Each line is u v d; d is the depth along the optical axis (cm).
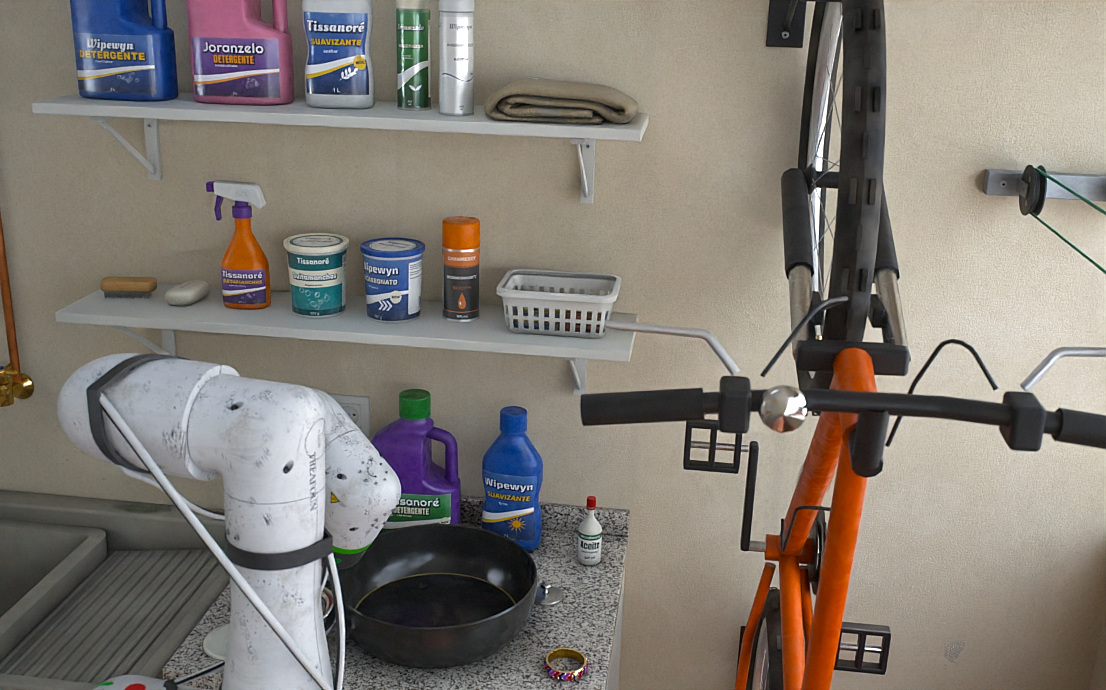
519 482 204.3
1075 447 200.4
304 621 120.5
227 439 114.0
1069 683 214.8
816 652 133.9
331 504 157.7
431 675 172.3
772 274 198.0
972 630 214.1
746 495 178.5
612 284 197.8
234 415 114.2
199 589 208.0
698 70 189.0
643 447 211.4
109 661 187.5
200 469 118.5
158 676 181.8
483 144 197.7
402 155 200.2
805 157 185.4
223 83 185.5
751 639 185.4
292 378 216.6
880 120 126.0
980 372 198.5
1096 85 181.4
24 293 218.5
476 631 170.7
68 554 224.5
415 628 168.6
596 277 199.1
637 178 195.9
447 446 206.4
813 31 173.3
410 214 203.4
